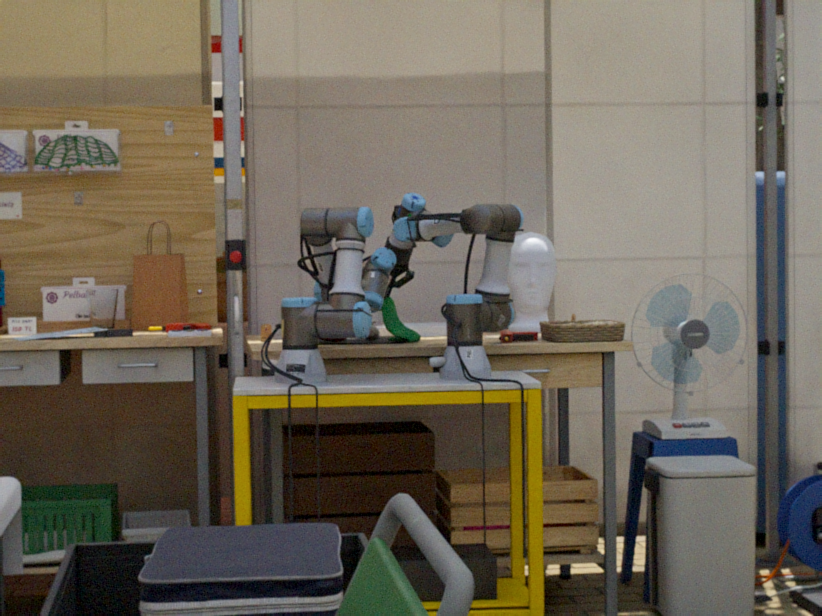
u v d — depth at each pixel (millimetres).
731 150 5382
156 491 5223
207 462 4665
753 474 4621
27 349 4568
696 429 4945
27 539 4861
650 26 5335
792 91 5389
